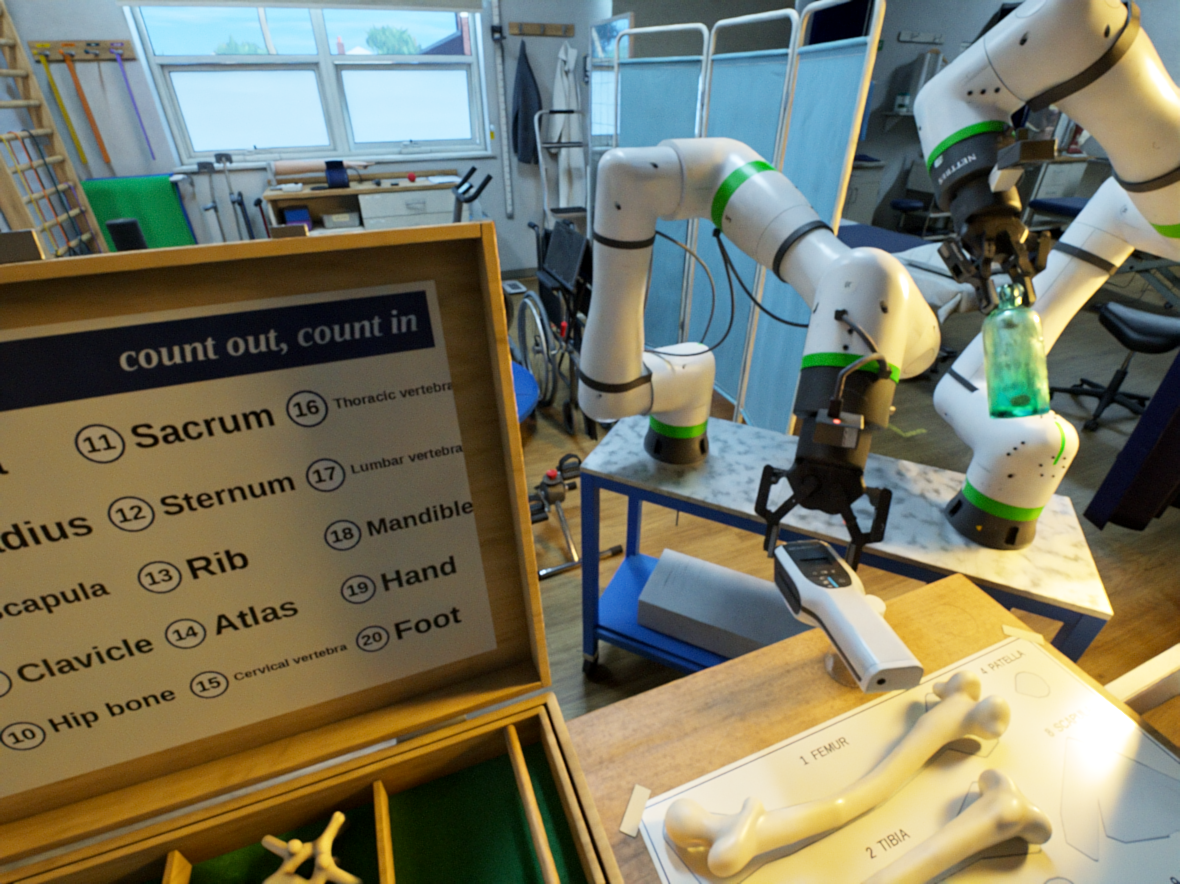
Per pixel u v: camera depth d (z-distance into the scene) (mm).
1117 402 2884
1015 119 5478
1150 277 4379
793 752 662
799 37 1756
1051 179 6212
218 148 3942
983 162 690
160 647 400
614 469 1240
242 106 3873
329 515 412
